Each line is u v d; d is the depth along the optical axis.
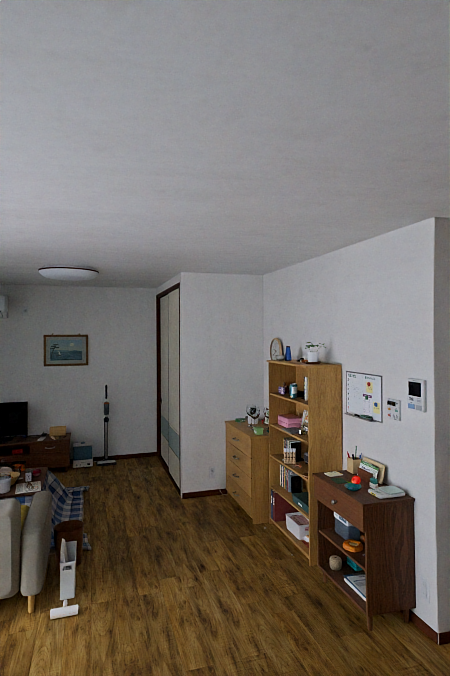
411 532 2.794
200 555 3.643
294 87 1.241
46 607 2.993
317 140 1.576
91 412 6.312
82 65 1.142
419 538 2.762
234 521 4.287
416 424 2.769
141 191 2.123
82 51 1.087
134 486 5.280
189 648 2.594
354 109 1.365
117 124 1.452
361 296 3.304
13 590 2.865
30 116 1.405
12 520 2.800
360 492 2.885
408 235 2.828
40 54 1.101
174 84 1.223
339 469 3.546
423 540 2.730
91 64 1.137
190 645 2.618
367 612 2.708
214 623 2.807
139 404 6.500
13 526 2.808
